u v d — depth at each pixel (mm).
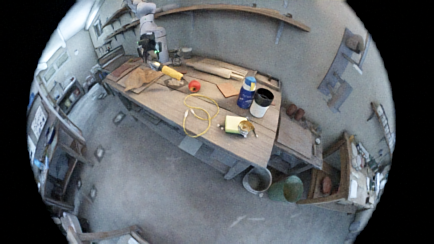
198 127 476
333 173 798
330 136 722
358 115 359
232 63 855
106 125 1455
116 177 1010
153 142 1329
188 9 432
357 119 382
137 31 928
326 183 706
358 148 400
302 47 445
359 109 329
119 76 765
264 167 379
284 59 594
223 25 612
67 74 1277
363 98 251
